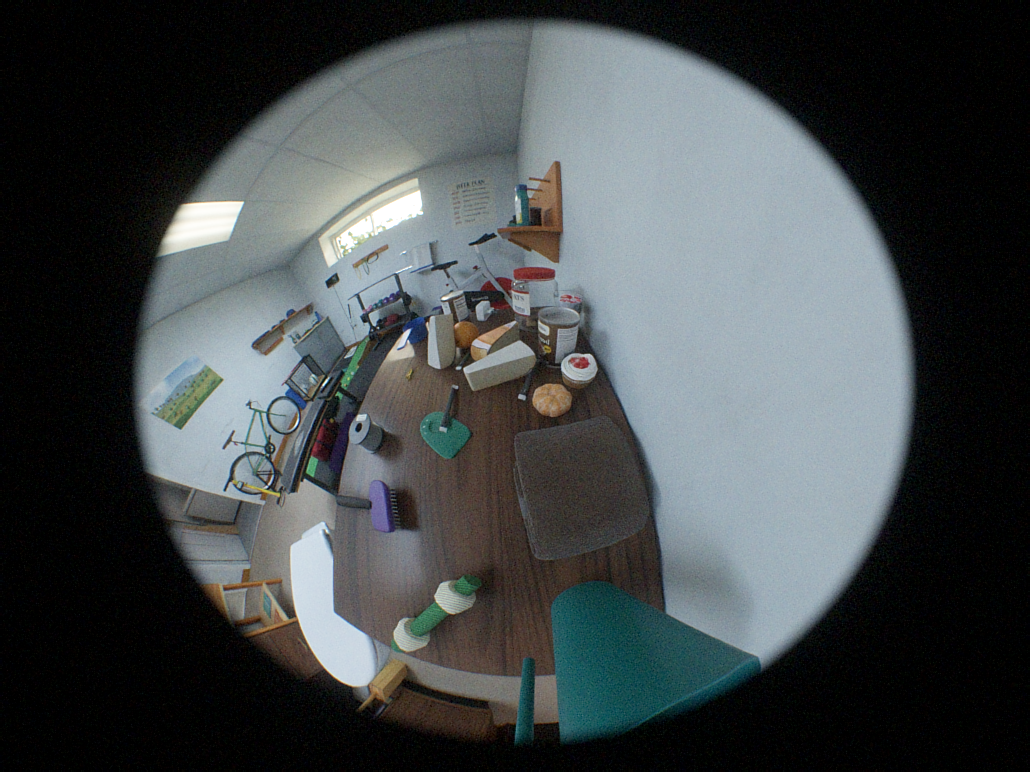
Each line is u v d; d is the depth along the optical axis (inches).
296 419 35.70
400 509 6.31
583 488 6.49
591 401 11.75
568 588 3.11
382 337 77.11
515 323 15.40
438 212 36.98
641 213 3.86
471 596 2.38
